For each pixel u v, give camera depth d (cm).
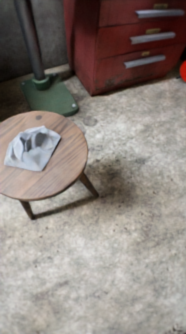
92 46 91.3
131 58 104.3
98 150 110.8
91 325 72.3
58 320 72.9
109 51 93.2
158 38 92.7
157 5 75.3
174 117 123.6
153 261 85.5
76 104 119.3
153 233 91.3
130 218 94.3
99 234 90.5
